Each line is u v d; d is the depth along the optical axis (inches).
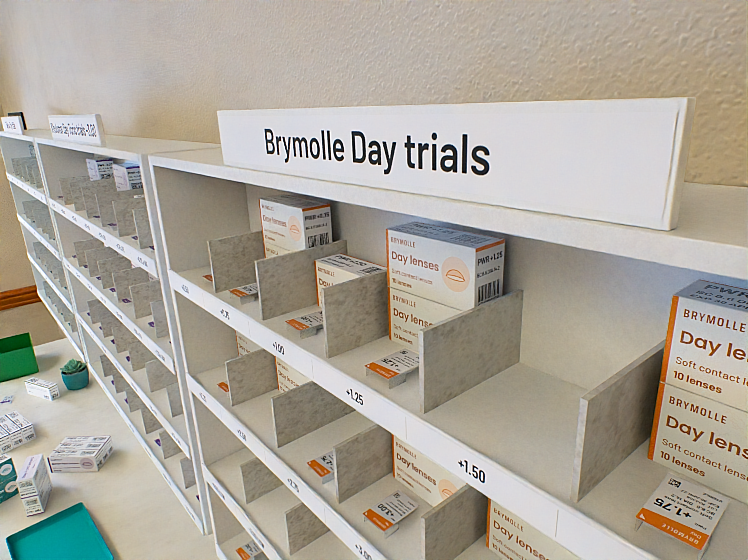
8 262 111.61
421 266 16.69
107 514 49.48
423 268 16.64
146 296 38.02
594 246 8.87
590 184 8.85
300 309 22.03
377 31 19.05
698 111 11.84
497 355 16.06
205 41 29.74
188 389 30.04
